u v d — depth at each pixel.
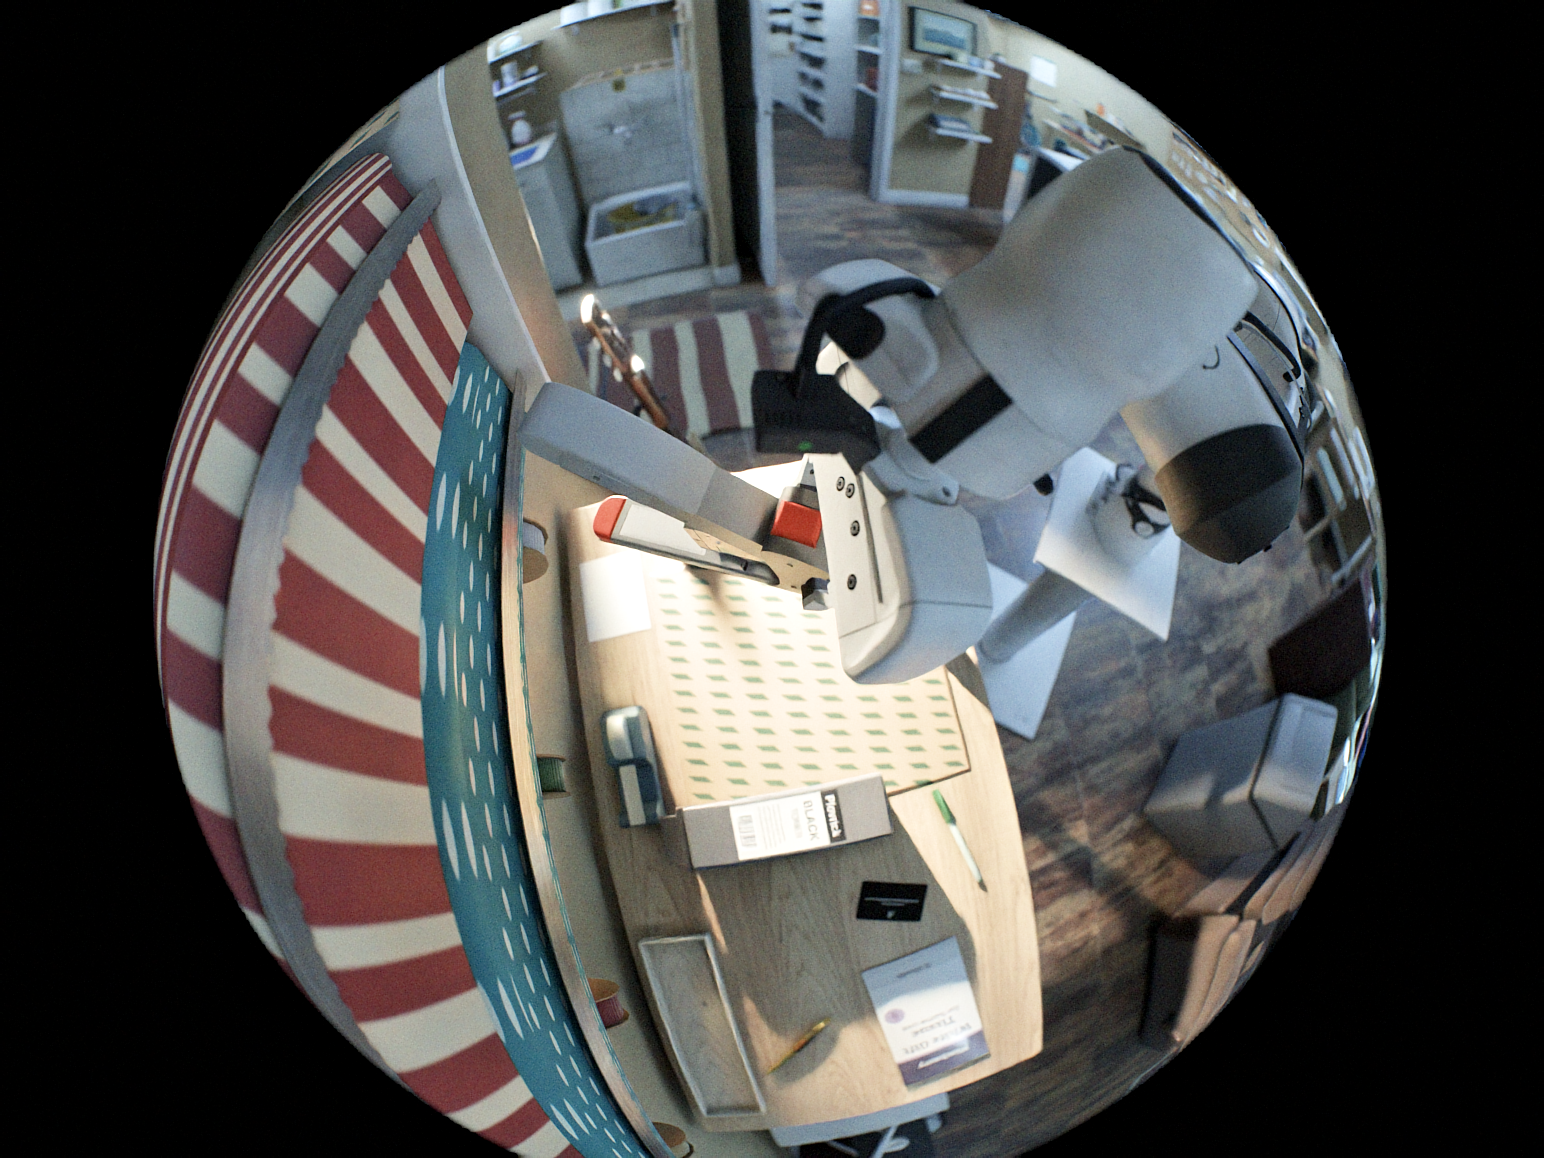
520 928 0.217
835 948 0.554
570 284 2.341
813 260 2.361
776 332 2.137
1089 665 1.575
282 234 0.073
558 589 0.746
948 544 0.231
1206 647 1.568
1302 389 0.161
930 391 0.186
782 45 2.881
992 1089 0.974
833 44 2.151
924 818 0.615
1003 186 2.512
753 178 1.840
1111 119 1.960
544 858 0.263
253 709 0.083
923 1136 0.629
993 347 0.159
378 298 0.168
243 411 0.088
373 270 0.151
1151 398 0.178
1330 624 1.030
